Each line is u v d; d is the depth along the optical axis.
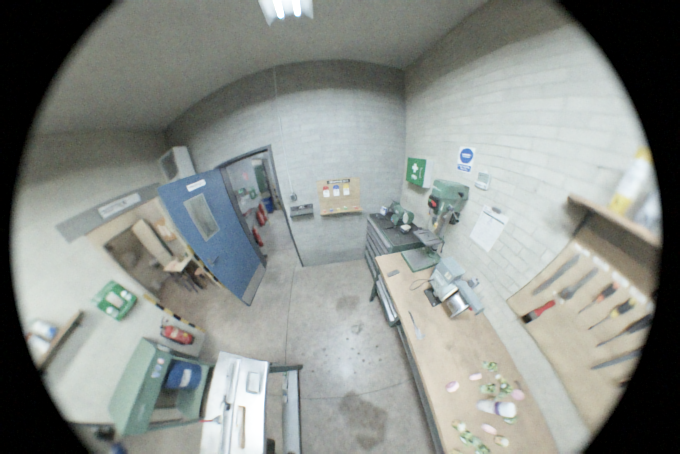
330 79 0.675
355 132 1.108
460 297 0.468
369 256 1.983
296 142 1.113
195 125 0.597
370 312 1.504
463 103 0.315
